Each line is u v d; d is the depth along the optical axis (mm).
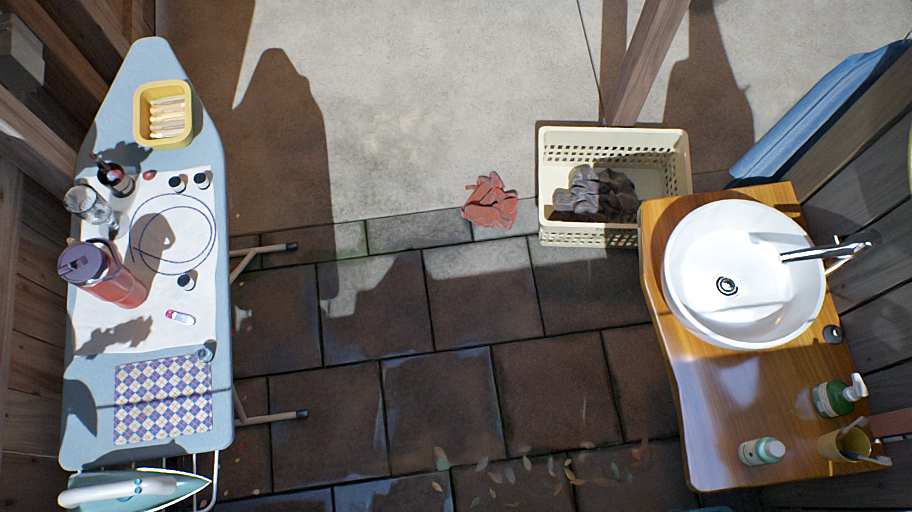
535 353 2484
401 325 2528
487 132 2787
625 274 2578
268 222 2674
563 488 2331
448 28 2957
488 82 2864
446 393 2444
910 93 1347
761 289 1695
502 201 2630
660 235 1771
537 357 2480
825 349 1667
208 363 1599
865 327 1596
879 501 1637
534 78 2867
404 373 2470
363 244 2637
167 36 2969
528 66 2886
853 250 1520
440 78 2875
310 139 2791
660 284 1728
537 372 2462
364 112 2828
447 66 2894
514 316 2531
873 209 1512
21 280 1744
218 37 2963
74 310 1651
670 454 2361
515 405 2425
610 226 2362
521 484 2338
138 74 1868
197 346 1617
